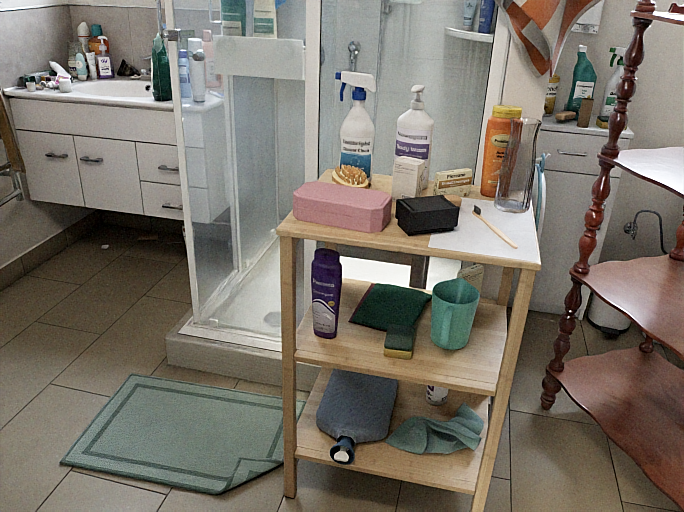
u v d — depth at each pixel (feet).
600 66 7.161
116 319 7.432
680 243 5.666
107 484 5.089
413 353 4.404
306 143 5.238
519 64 4.363
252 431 5.725
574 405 6.258
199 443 5.552
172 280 8.385
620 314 7.401
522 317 3.724
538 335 7.452
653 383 5.781
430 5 7.303
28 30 7.741
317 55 4.866
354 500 5.048
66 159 7.775
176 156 7.353
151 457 5.364
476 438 4.764
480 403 5.421
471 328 4.737
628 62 4.516
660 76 7.045
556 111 7.444
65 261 8.781
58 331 7.142
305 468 5.353
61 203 8.126
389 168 8.392
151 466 5.269
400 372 4.193
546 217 7.242
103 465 5.245
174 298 7.945
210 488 5.069
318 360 4.291
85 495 4.970
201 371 6.544
